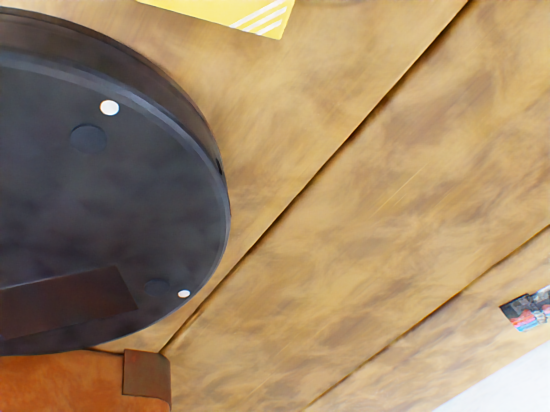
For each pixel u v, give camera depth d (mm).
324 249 232
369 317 288
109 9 134
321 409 375
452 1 154
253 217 206
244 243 217
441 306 299
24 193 136
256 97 164
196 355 278
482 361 372
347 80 167
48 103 119
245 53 152
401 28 157
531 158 215
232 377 307
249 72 157
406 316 296
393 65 166
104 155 133
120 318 187
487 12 159
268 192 197
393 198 216
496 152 208
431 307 294
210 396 320
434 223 235
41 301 170
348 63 162
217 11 137
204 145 143
